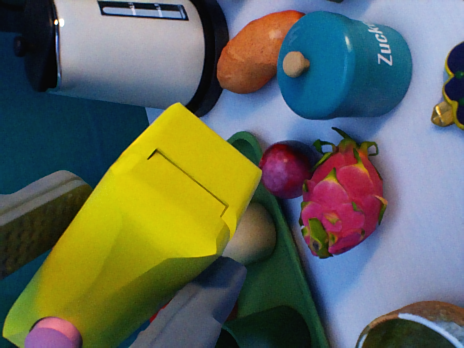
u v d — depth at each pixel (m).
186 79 0.619
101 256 0.119
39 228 0.136
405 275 0.445
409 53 0.423
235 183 0.133
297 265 0.525
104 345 0.145
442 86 0.405
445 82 0.394
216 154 0.135
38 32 0.534
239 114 0.624
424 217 0.426
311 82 0.396
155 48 0.582
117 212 0.110
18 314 0.152
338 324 0.513
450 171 0.404
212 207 0.124
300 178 0.486
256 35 0.513
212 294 0.123
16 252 0.131
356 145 0.463
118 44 0.558
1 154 0.820
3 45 0.906
